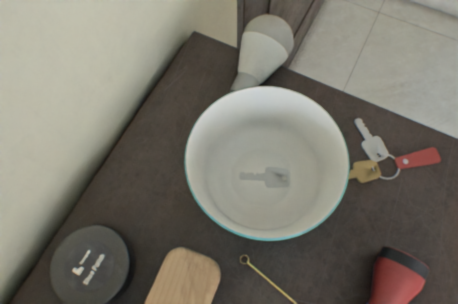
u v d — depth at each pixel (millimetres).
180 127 366
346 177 273
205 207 268
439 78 1411
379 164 345
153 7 333
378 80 1415
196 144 300
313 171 330
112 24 289
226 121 326
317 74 1433
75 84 279
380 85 1407
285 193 332
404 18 1526
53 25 233
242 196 332
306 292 305
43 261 320
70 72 268
